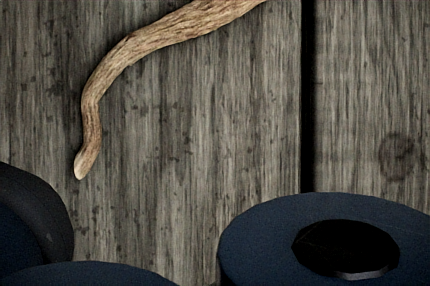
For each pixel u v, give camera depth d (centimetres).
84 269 6.5
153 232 26.0
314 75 27.8
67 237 11.6
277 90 27.0
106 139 25.1
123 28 25.0
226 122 26.5
